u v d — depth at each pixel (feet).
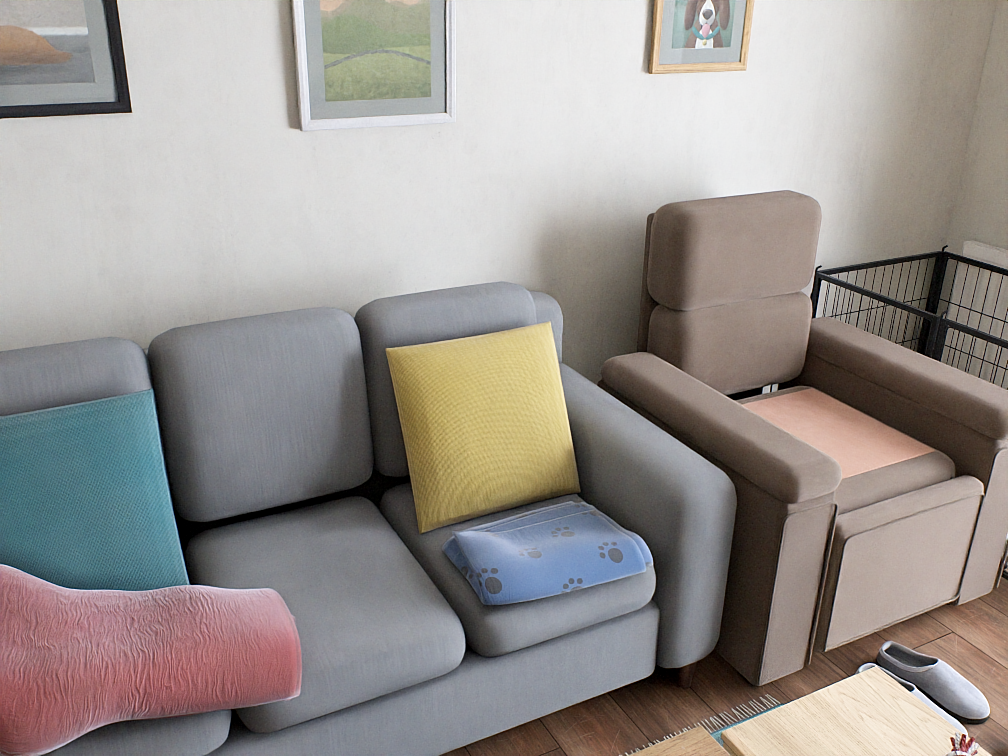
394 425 7.243
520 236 8.594
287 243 7.594
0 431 5.713
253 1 6.819
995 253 10.610
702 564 6.790
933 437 8.151
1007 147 10.536
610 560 6.425
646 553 6.551
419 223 8.075
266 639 5.295
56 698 4.712
